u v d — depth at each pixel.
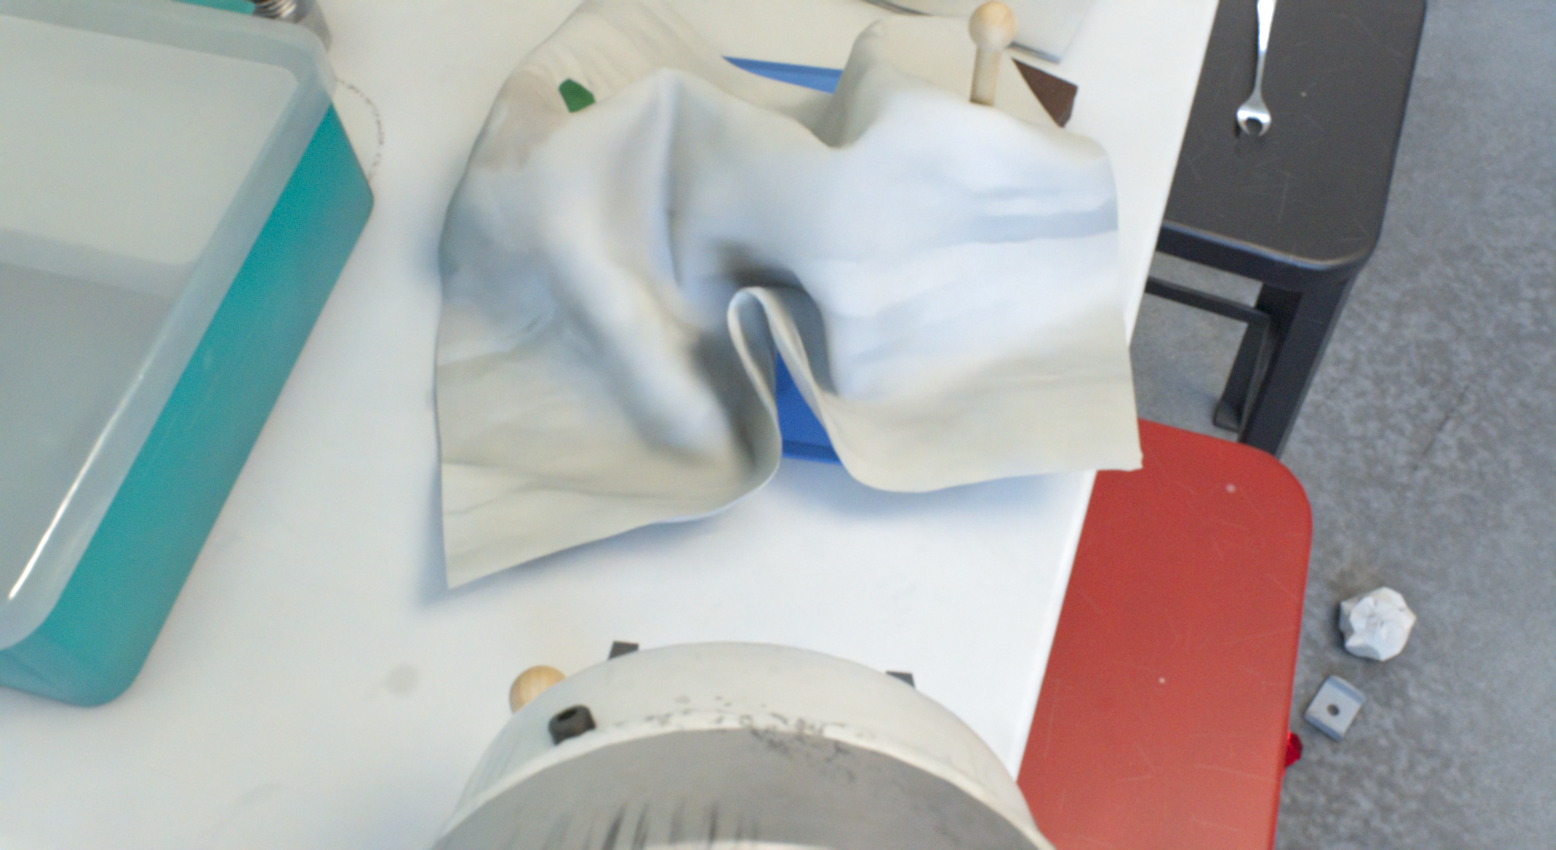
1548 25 1.725
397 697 0.366
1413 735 1.275
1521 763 1.259
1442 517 1.386
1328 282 0.771
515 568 0.384
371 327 0.427
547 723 0.157
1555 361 1.476
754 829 0.102
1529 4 1.744
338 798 0.353
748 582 0.381
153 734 0.363
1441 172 1.610
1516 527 1.379
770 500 0.393
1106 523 0.682
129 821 0.351
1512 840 1.225
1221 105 0.819
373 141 0.465
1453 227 1.569
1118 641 0.651
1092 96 0.468
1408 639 1.322
